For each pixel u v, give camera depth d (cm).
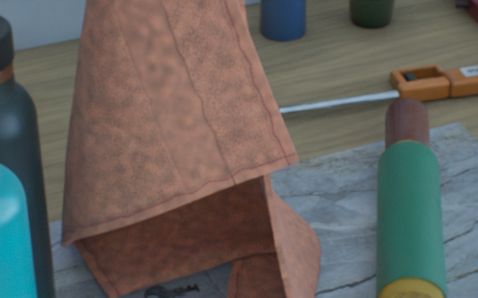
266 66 125.2
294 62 125.9
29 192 83.8
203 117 79.6
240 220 99.2
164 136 80.2
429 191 98.1
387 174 100.7
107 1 78.2
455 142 112.6
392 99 118.2
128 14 77.7
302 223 96.0
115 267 96.2
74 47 128.8
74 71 124.6
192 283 96.0
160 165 80.8
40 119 117.0
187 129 79.9
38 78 123.4
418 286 88.0
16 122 80.9
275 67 125.0
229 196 99.2
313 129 115.2
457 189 106.4
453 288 95.4
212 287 95.6
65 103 119.4
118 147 81.3
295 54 127.3
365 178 107.9
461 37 130.2
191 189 81.2
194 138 80.1
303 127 115.5
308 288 90.2
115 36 78.6
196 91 79.0
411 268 89.3
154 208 81.9
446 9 135.6
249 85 78.7
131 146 80.9
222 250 96.5
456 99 119.6
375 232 101.4
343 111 117.9
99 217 83.7
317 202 104.9
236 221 99.2
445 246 99.8
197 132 79.9
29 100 82.6
